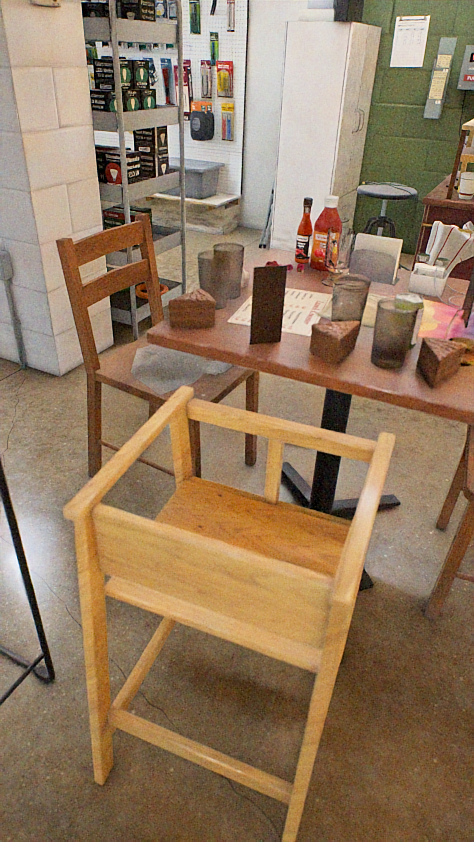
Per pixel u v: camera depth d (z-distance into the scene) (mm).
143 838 1080
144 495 1913
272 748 1228
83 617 934
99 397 1779
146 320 3151
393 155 4086
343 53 3369
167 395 1603
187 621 897
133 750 1216
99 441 1868
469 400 1043
